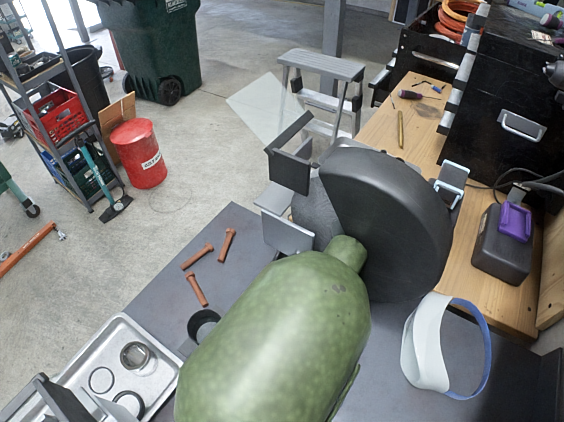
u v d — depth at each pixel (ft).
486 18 2.078
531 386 1.305
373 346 1.544
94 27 15.398
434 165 2.680
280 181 1.190
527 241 1.882
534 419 1.185
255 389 0.727
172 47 7.943
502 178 2.360
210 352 0.829
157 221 6.030
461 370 1.417
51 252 5.519
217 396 0.713
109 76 10.306
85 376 1.410
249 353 0.791
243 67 10.623
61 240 5.719
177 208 6.250
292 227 1.394
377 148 2.840
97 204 6.367
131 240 5.725
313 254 1.080
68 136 4.663
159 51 7.657
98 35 14.867
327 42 7.510
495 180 2.413
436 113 3.264
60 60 4.530
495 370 1.392
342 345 0.861
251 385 0.732
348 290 0.943
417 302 1.698
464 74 2.254
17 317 4.557
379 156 1.085
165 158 7.326
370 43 12.266
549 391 1.190
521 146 2.095
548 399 1.168
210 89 9.576
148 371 1.401
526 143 2.055
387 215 1.051
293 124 1.190
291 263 1.007
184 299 1.745
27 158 7.625
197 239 2.029
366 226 1.149
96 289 5.016
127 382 1.409
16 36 15.663
